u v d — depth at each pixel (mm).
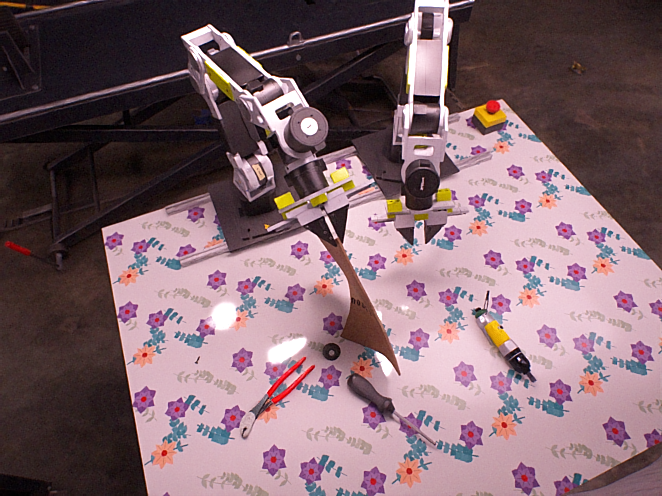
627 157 2516
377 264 1130
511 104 2764
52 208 2324
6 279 2174
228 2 1950
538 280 1098
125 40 1816
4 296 2125
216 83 828
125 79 1686
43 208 2338
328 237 798
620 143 2574
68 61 1750
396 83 2888
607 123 2661
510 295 1078
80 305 2093
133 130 1893
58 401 1862
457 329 1035
